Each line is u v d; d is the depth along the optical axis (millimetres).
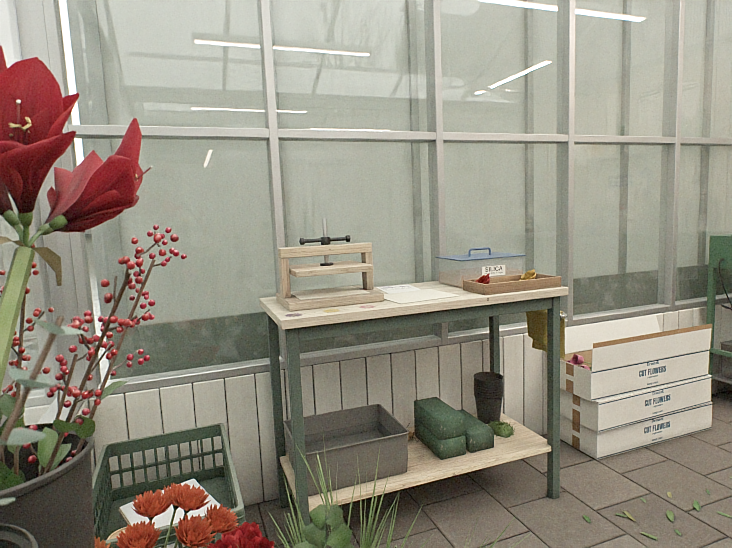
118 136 1743
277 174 1928
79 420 583
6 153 460
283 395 2019
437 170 2173
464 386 2326
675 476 2094
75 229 604
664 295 2799
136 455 1841
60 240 1743
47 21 1618
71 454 620
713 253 2741
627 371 2270
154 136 1774
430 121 2194
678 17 2590
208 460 1936
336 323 1577
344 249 1767
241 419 1968
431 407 1986
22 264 511
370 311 1587
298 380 1545
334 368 2085
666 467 2168
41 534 535
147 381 1837
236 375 1952
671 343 2345
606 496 1972
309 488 1665
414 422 2079
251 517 1935
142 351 671
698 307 2851
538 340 2063
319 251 1735
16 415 249
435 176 2193
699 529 1750
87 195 547
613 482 2070
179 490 984
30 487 518
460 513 1902
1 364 479
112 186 551
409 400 2228
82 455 578
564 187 2460
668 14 2640
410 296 1793
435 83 2129
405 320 1663
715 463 2184
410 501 1997
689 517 1819
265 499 2035
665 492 1981
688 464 2186
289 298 1702
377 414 2049
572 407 2347
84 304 1736
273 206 1946
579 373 2259
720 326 2928
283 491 1979
